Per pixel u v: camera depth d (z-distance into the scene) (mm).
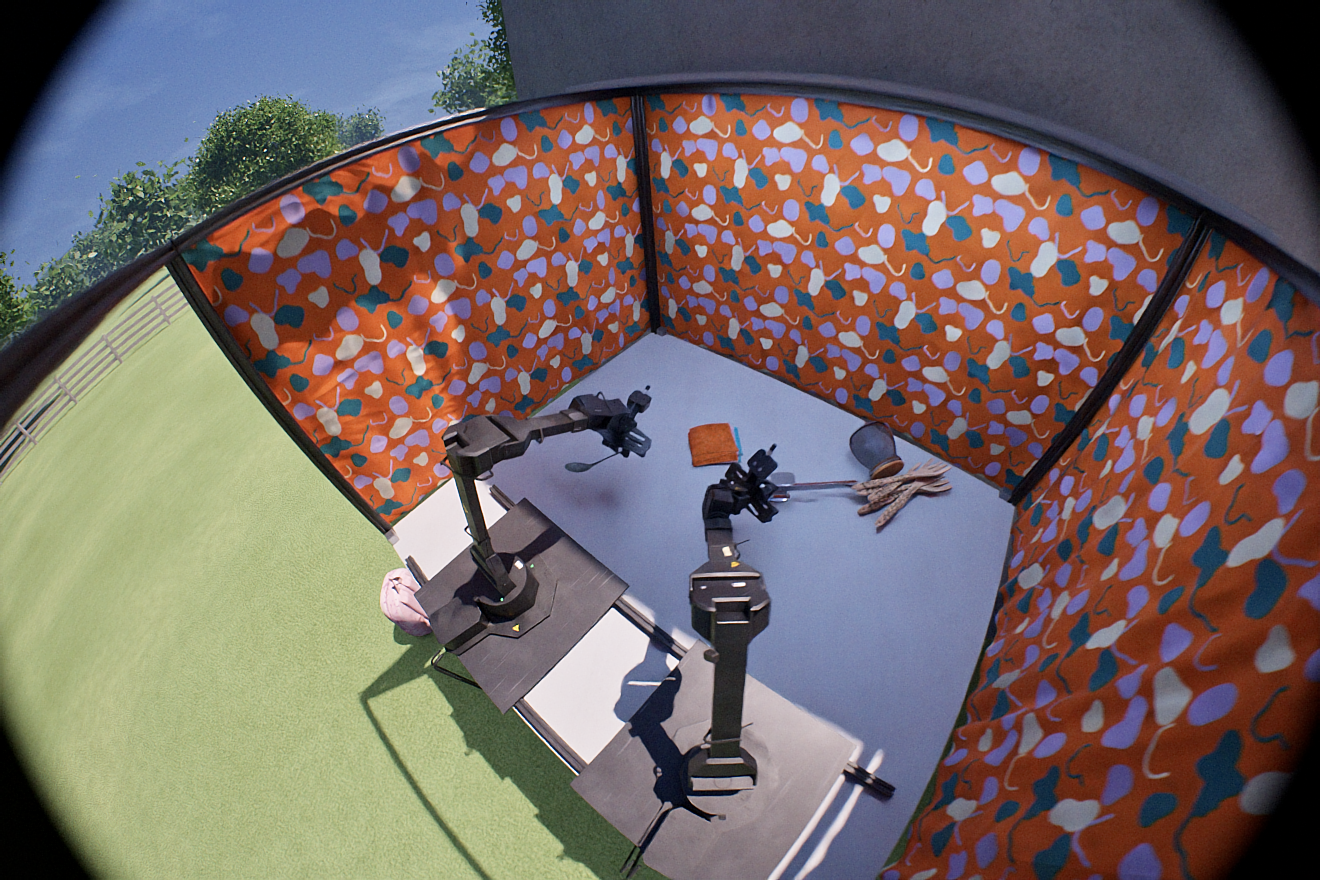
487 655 750
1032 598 615
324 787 1122
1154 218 378
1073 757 277
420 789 1188
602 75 966
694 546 934
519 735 1374
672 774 584
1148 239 407
